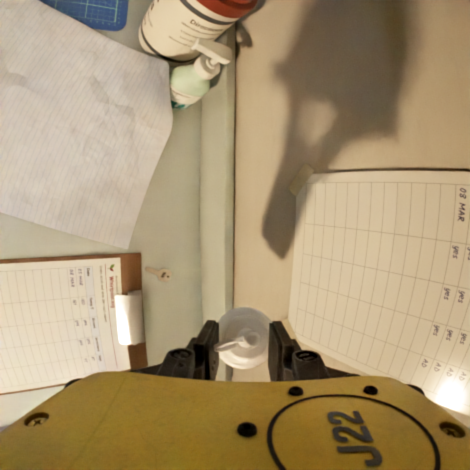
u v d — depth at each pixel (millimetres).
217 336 120
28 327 235
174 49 266
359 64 169
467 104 104
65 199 259
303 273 260
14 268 220
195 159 381
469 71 94
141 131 311
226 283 365
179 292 400
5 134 188
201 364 85
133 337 337
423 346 150
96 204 288
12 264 217
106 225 303
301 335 268
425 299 151
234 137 340
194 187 389
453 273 131
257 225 321
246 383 53
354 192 199
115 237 314
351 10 154
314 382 51
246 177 329
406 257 164
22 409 221
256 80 285
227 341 93
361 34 156
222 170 336
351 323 212
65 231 265
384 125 166
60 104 226
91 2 201
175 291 394
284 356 87
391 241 175
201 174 386
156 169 340
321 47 196
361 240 199
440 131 128
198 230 408
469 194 116
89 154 269
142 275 350
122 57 261
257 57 275
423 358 149
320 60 201
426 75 123
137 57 270
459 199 123
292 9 209
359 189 194
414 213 155
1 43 146
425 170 145
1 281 208
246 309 146
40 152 224
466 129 110
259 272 328
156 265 364
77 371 285
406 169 158
